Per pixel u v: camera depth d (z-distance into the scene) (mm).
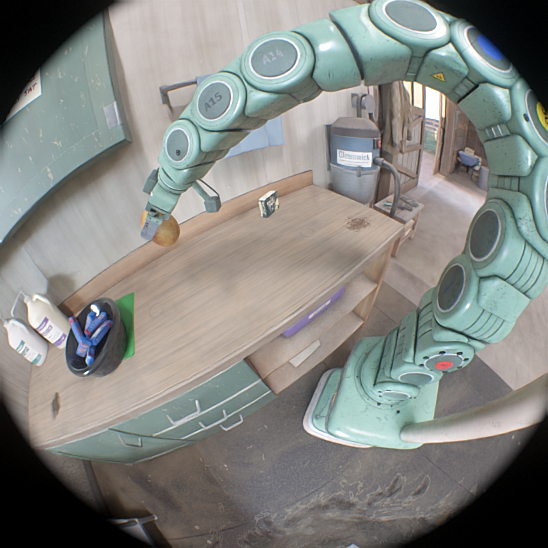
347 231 754
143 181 614
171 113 529
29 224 321
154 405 377
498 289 113
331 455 756
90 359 354
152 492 492
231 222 910
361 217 814
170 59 379
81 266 573
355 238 718
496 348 858
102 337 433
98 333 420
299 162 1005
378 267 957
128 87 362
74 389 338
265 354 828
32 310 331
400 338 310
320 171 1125
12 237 262
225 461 771
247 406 807
